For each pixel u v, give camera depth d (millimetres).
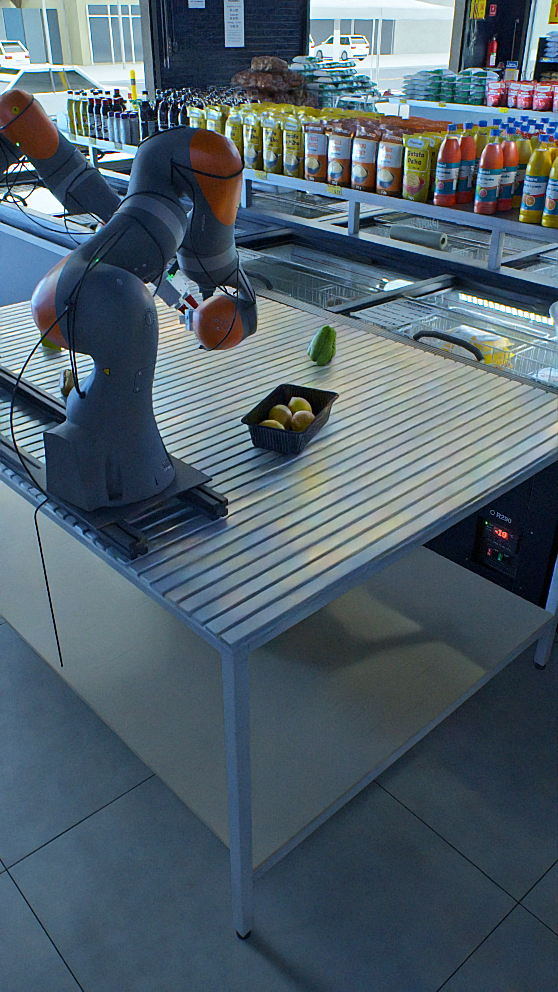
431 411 2064
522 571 2598
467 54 16084
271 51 13023
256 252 3760
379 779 2135
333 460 1834
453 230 4483
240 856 1601
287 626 1401
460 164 3116
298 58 11763
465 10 15570
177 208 1553
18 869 1907
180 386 2200
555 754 2209
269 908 1825
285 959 1727
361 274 3795
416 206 3199
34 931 1778
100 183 2109
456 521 1698
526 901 1841
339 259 3850
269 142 3740
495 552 2681
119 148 4657
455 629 2315
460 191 3163
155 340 1485
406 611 2384
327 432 1958
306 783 1848
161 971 1704
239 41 12558
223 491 1713
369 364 2343
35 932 1776
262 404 1939
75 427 1532
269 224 4210
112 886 1871
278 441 1846
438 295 3492
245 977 1694
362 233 3908
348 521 1612
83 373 2279
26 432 1954
